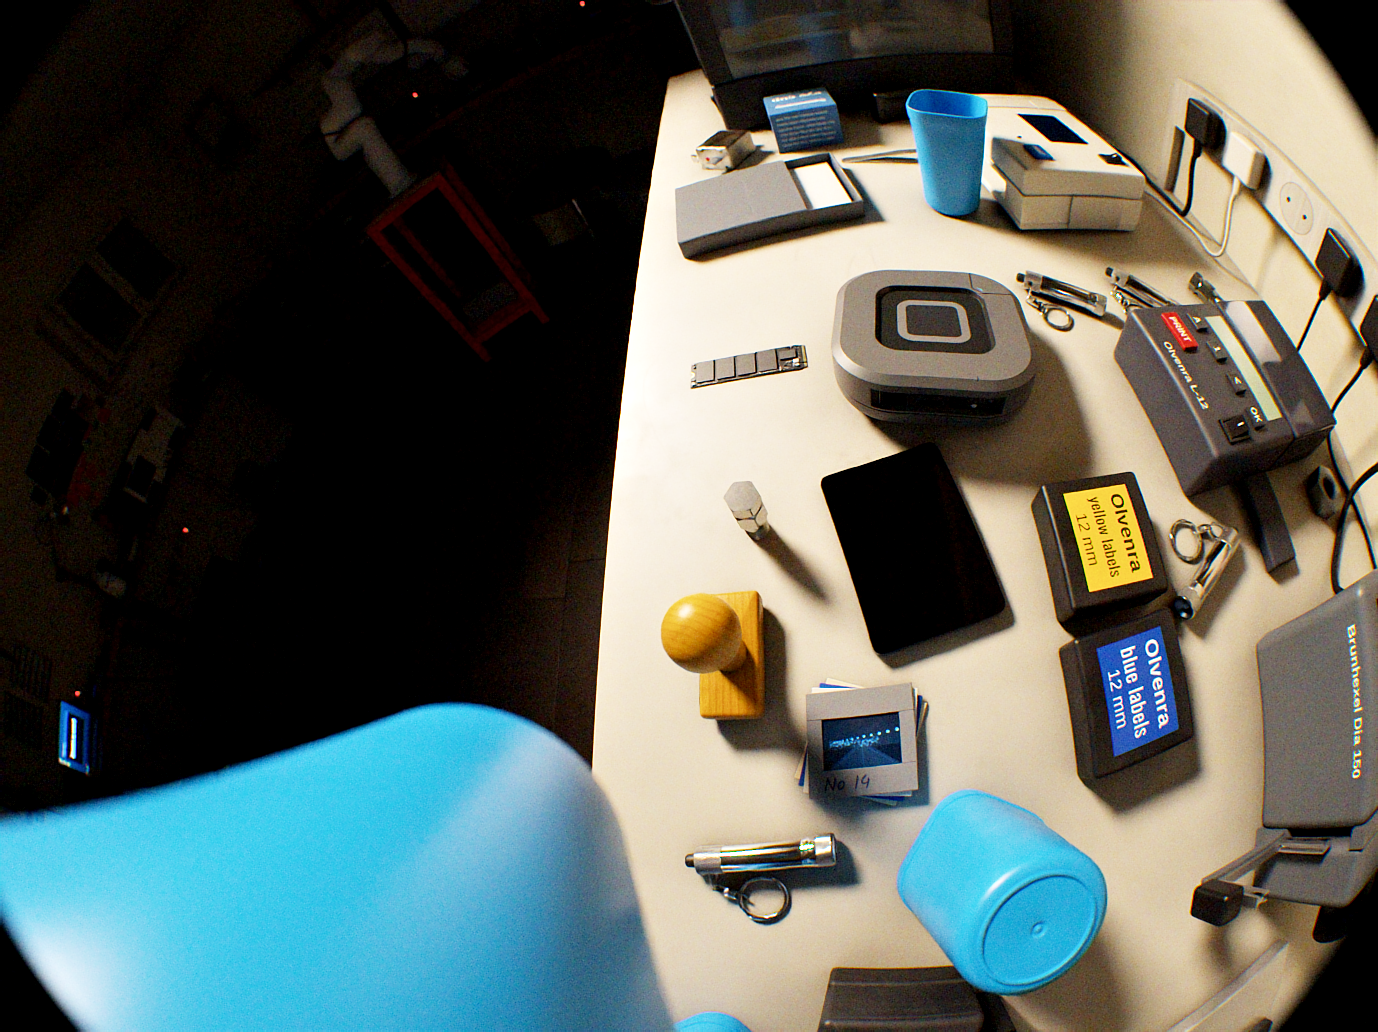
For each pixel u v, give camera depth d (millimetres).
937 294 262
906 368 229
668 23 1342
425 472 1673
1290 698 86
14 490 646
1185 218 239
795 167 412
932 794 182
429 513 1566
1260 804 89
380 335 2459
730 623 183
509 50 1283
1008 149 258
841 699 211
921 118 256
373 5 1020
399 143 1368
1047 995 105
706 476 298
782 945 170
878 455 265
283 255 2176
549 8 1241
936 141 268
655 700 249
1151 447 200
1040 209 269
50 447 869
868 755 196
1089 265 262
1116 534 175
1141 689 143
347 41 1055
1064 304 258
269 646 1357
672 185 484
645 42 1082
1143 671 145
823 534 257
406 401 1961
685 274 394
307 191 1833
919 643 213
